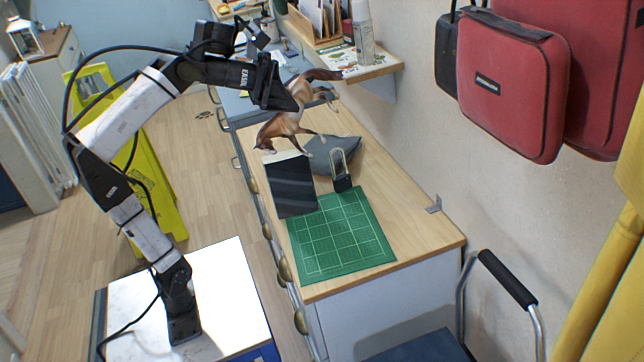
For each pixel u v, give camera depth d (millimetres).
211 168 3080
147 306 1103
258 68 918
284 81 1879
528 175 780
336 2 1251
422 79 1044
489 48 481
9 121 2668
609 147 464
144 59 3913
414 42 1024
